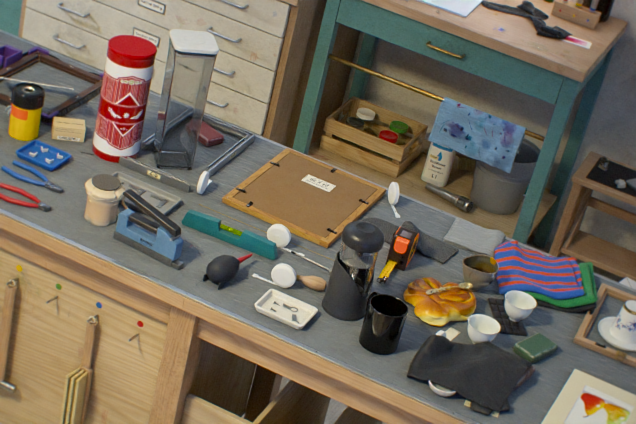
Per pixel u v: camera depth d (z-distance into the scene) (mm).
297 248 3304
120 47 3345
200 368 3477
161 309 3163
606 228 5338
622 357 3177
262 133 5184
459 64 4720
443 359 3023
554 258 3471
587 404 3015
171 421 3250
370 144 5137
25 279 3320
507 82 4676
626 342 3240
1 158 3369
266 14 4749
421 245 3404
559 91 4618
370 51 5373
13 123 3443
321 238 3334
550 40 4696
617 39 4902
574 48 4680
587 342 3195
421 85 5421
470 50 4686
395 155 5113
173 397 3220
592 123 5203
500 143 4775
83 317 3292
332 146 5204
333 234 3360
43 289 3309
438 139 4862
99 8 5007
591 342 3198
